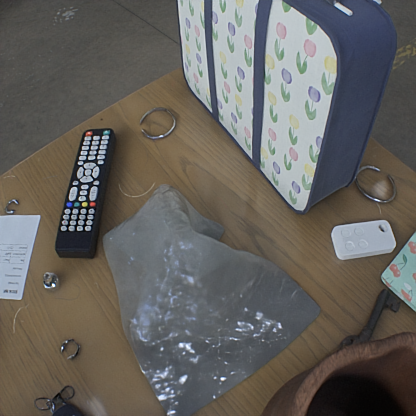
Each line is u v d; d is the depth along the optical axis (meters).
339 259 0.459
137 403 0.377
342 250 0.453
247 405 0.374
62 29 2.192
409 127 1.637
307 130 0.391
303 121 0.388
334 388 0.332
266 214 0.497
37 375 0.392
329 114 0.348
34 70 1.971
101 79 1.877
